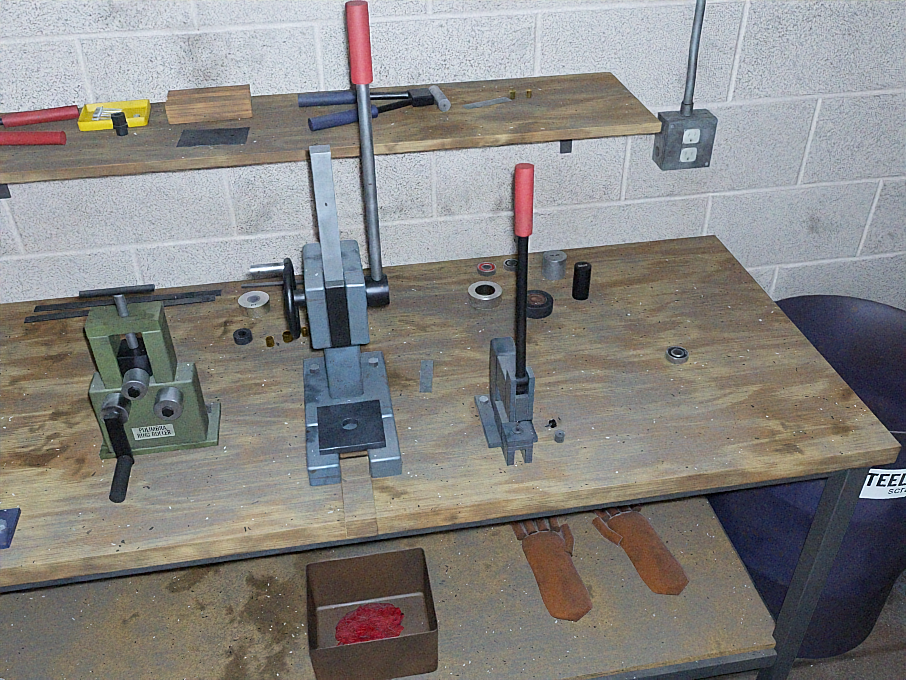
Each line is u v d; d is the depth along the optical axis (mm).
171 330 1577
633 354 1501
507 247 1801
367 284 1161
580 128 1375
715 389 1419
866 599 1865
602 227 1813
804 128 1756
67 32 1405
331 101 1462
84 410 1391
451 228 1750
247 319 1605
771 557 1845
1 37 1393
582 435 1329
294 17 1453
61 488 1246
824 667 1962
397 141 1338
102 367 1196
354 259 1154
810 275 1991
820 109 1735
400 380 1447
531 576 1794
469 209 1731
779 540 1807
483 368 1473
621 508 1919
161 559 1169
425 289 1685
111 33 1420
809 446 1303
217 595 1762
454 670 1615
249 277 1737
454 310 1623
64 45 1417
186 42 1447
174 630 1694
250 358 1503
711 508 1970
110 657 1646
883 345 1934
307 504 1215
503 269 1746
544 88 1532
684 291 1670
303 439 1328
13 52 1409
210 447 1315
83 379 1459
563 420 1359
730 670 1660
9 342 1551
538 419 1361
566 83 1553
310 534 1191
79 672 1620
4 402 1410
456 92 1520
